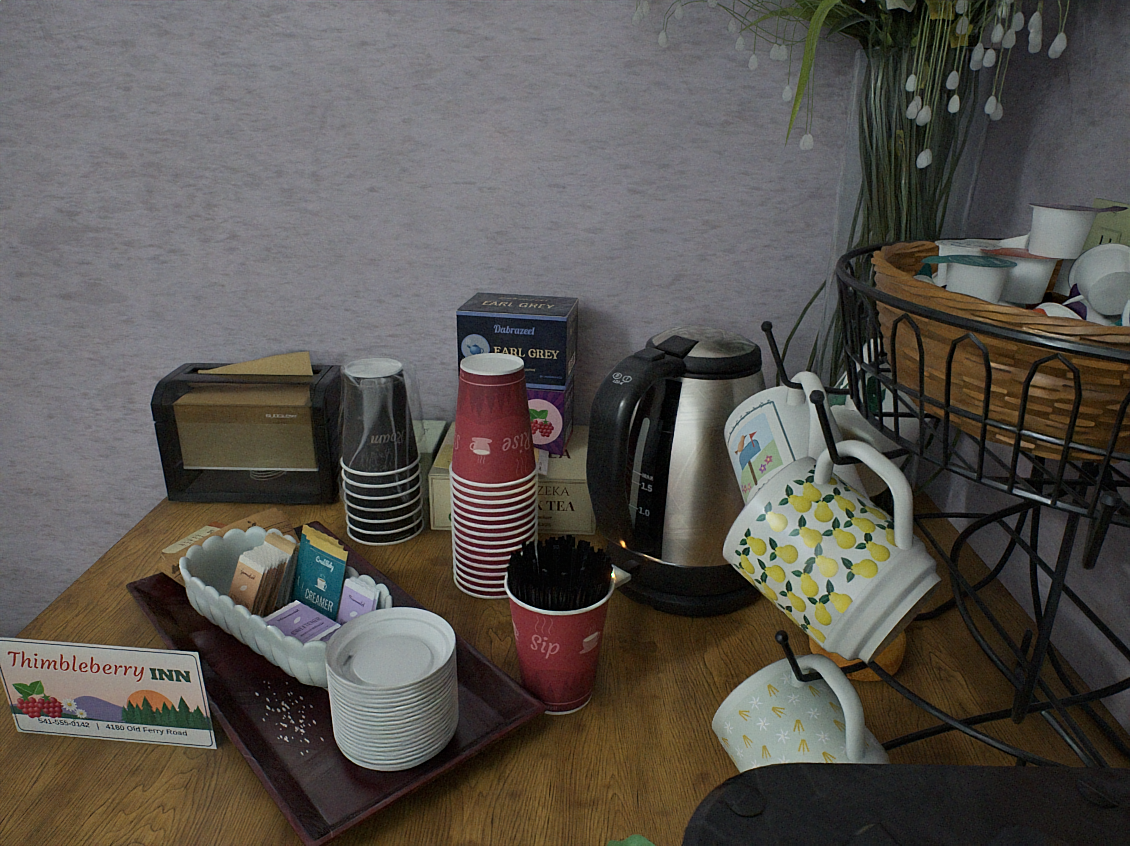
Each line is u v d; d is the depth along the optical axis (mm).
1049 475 404
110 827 551
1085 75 740
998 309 393
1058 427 400
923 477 1073
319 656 630
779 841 156
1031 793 168
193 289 1029
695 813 164
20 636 743
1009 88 877
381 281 1019
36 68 934
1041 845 142
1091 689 705
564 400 949
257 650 678
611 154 953
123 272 1023
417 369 1062
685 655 740
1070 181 759
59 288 1033
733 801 164
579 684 655
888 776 171
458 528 809
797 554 436
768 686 514
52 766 600
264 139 957
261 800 576
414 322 1038
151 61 928
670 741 639
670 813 574
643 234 987
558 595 614
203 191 982
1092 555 330
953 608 818
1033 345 350
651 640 759
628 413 689
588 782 599
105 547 1180
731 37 902
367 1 898
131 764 604
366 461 873
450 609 799
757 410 579
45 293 1037
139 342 1058
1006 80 883
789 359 1043
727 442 606
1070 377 380
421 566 871
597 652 658
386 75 927
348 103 939
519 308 936
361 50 918
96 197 988
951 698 692
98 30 917
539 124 943
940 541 945
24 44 924
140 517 1159
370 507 893
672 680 707
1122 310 461
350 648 615
